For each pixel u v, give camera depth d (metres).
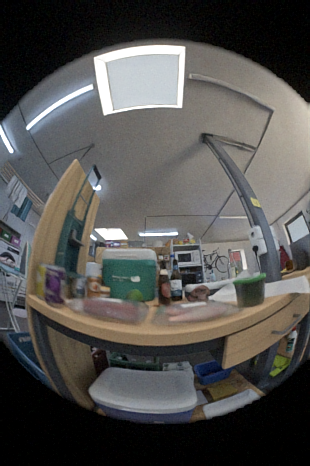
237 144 1.168
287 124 0.482
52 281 0.191
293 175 1.296
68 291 0.364
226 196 2.276
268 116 0.564
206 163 1.576
